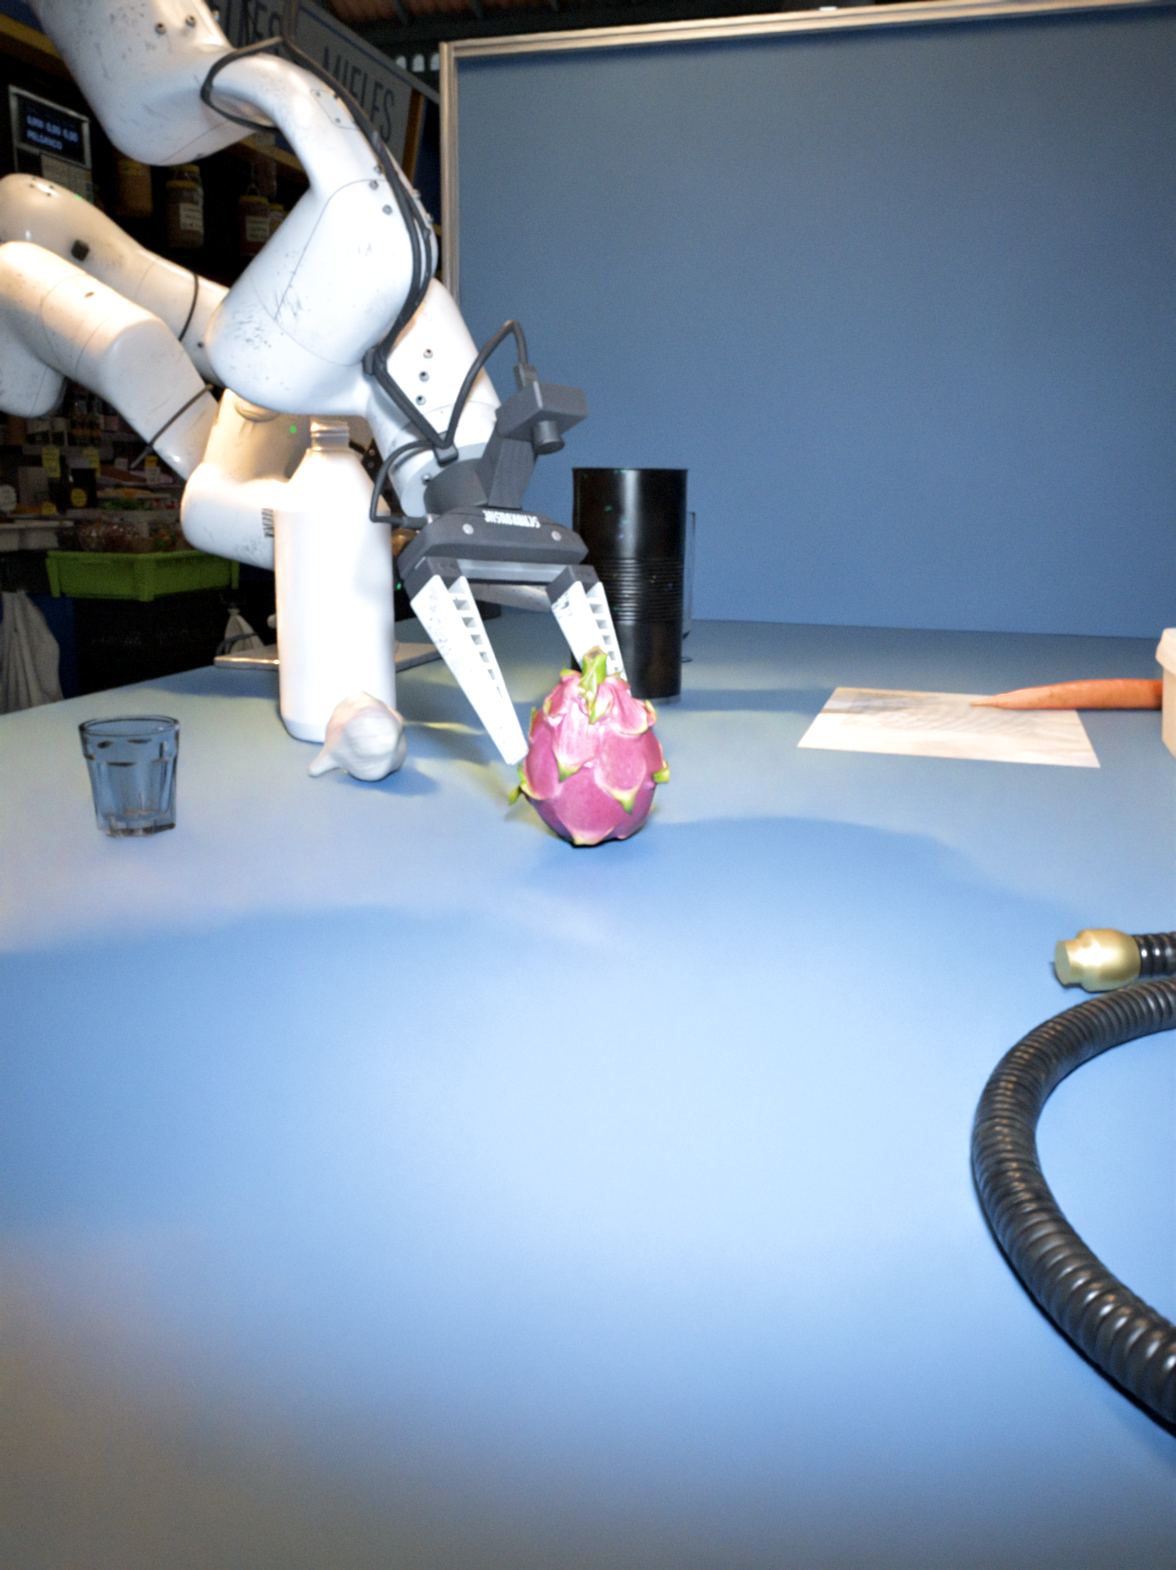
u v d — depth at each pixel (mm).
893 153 1623
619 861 658
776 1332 295
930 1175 363
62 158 4488
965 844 698
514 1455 257
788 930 560
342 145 643
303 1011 469
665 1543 236
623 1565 231
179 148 720
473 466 710
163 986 490
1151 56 1524
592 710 627
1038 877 641
